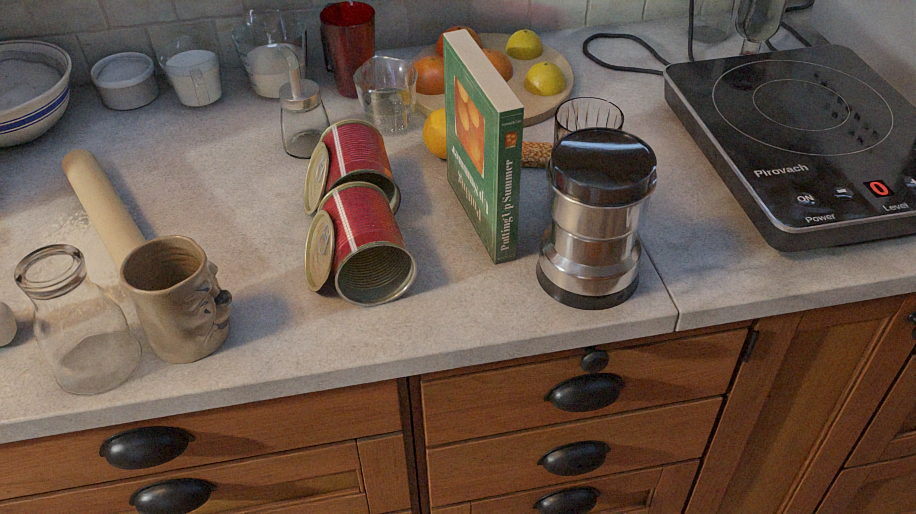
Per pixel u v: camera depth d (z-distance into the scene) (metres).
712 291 0.879
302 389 0.825
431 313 0.864
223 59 1.239
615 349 0.931
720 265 0.908
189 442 0.892
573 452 1.047
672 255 0.922
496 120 0.781
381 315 0.864
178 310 0.770
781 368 1.028
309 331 0.849
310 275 0.906
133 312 0.875
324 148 0.950
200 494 0.943
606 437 1.057
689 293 0.878
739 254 0.921
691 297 0.873
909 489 1.397
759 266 0.906
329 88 1.199
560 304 0.870
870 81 1.068
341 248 0.834
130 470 0.907
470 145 0.889
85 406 0.785
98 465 0.889
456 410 0.948
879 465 1.282
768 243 0.902
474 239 0.949
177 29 1.191
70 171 1.004
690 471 1.170
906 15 1.061
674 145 1.076
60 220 0.990
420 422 0.986
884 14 1.102
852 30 1.173
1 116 1.020
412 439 1.009
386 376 0.837
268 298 0.886
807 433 1.179
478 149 0.863
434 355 0.828
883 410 1.154
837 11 1.200
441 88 1.143
